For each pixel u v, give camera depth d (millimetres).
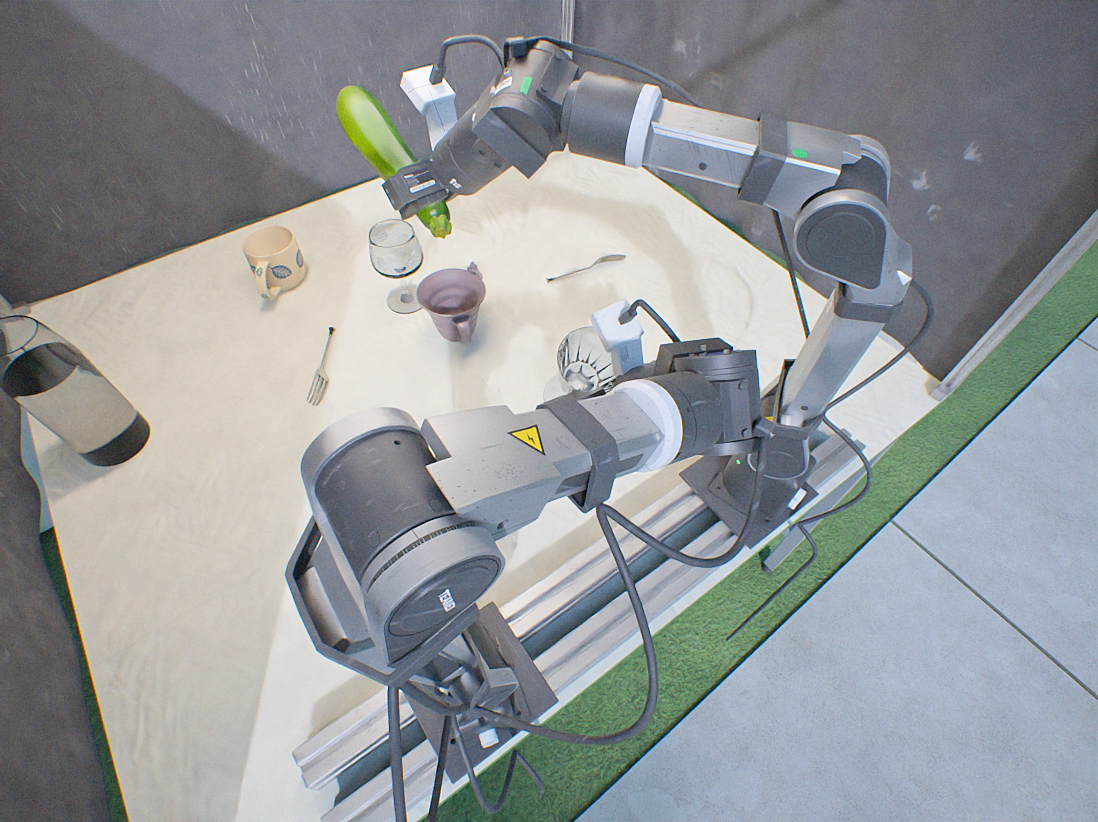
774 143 399
